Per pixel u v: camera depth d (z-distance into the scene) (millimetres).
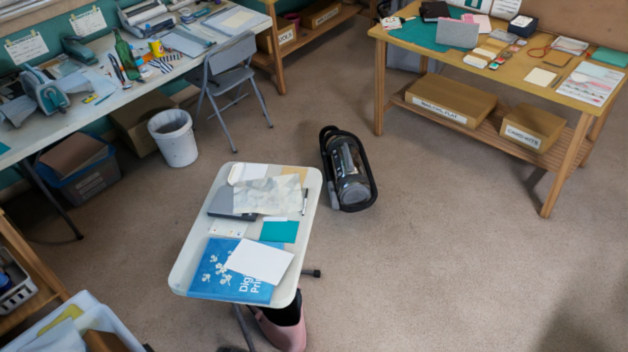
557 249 2437
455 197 2747
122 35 2941
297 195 1855
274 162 3073
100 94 2455
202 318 2277
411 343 2118
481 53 2360
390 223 2635
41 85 2239
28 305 2233
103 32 2958
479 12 2705
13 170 2915
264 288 1531
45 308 2375
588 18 2353
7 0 2554
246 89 3729
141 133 3094
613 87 2106
